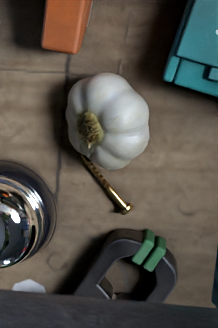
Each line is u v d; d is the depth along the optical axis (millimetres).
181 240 401
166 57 374
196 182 389
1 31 390
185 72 349
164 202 397
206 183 388
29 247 386
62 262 421
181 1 365
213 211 392
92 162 400
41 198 397
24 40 389
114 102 350
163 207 398
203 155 384
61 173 406
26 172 400
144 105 352
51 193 405
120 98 349
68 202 410
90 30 379
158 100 381
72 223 413
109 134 354
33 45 388
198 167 387
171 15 368
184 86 352
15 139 406
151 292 395
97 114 357
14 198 380
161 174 393
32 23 385
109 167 365
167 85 378
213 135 380
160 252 385
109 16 375
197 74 348
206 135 381
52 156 404
